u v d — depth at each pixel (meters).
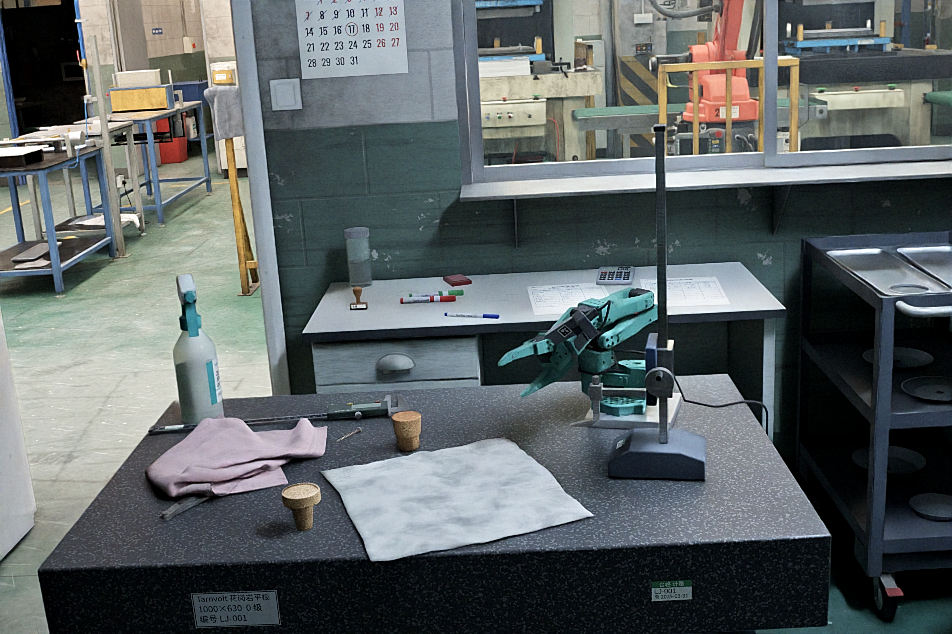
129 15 11.645
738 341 3.070
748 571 1.362
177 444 1.735
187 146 13.760
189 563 1.371
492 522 1.432
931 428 3.219
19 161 6.363
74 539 1.451
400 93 3.095
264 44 3.063
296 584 1.373
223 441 1.717
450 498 1.510
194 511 1.518
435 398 1.913
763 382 2.797
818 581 1.365
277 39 3.059
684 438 1.571
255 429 1.814
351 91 3.095
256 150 3.128
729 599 1.373
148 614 1.388
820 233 3.189
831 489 2.901
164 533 1.456
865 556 2.625
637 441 1.566
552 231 3.196
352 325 2.767
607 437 1.697
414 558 1.362
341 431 1.785
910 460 3.093
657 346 1.520
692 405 1.810
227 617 1.387
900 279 2.703
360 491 1.548
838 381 2.795
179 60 13.953
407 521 1.447
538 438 1.709
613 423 1.728
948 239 3.064
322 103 3.105
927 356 2.956
